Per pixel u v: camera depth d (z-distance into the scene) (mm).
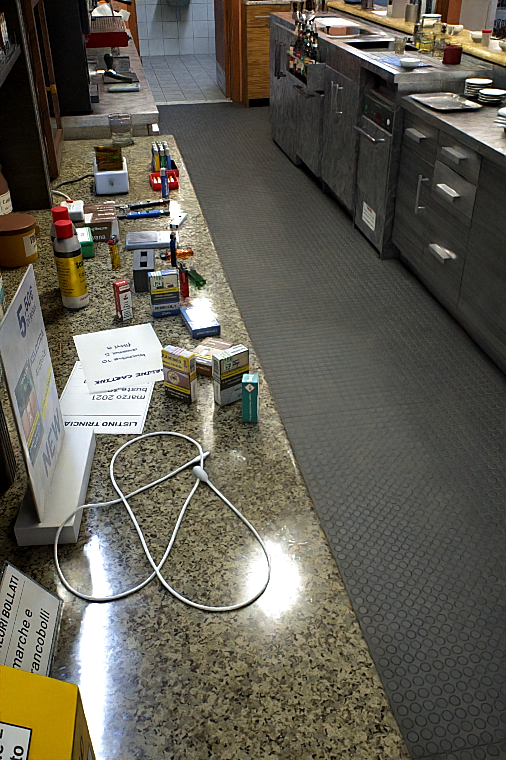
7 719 322
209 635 759
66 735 332
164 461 1007
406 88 3203
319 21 4893
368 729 670
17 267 1583
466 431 2419
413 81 3192
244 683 711
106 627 769
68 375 1201
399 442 2370
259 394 1149
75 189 2050
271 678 716
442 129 2841
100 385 1170
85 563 846
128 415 1101
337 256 3701
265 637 757
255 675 719
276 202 4427
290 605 792
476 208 2682
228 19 6631
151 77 8105
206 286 1494
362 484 2193
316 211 4283
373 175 3616
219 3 6911
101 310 1403
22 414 799
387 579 1874
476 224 2695
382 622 1759
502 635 1725
